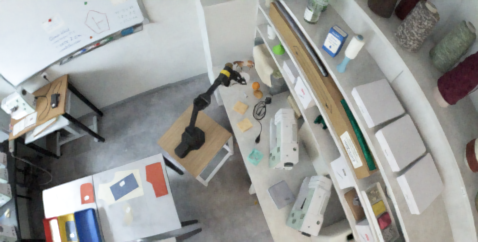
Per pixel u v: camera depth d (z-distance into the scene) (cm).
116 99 252.5
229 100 183.8
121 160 234.5
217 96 243.4
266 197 153.9
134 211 146.1
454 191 60.8
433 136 70.2
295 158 136.5
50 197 142.8
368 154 87.3
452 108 45.9
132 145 242.2
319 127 131.1
